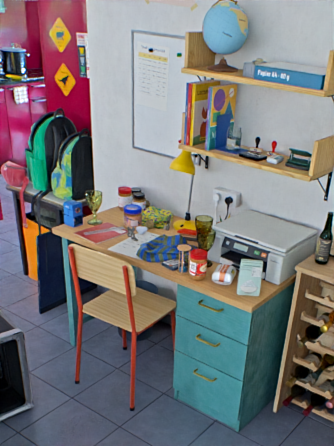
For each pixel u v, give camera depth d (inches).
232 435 103.77
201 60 96.39
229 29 87.59
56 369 117.63
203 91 96.98
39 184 134.81
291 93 93.72
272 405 112.03
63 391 111.59
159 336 131.13
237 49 91.20
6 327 96.84
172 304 109.49
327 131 92.74
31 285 148.46
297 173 89.46
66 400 109.27
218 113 96.43
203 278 93.90
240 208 109.63
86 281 144.74
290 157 93.13
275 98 95.78
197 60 95.53
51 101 140.99
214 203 112.92
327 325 94.32
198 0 96.74
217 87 93.44
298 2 86.94
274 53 92.60
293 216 103.28
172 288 130.55
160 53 105.21
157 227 112.43
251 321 90.44
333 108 90.55
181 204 118.24
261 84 86.48
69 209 108.78
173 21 101.32
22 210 138.86
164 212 118.33
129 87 113.55
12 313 135.73
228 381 99.20
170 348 127.12
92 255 95.30
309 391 116.74
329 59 79.58
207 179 111.48
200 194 114.10
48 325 132.12
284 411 110.67
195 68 94.03
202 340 96.82
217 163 108.46
